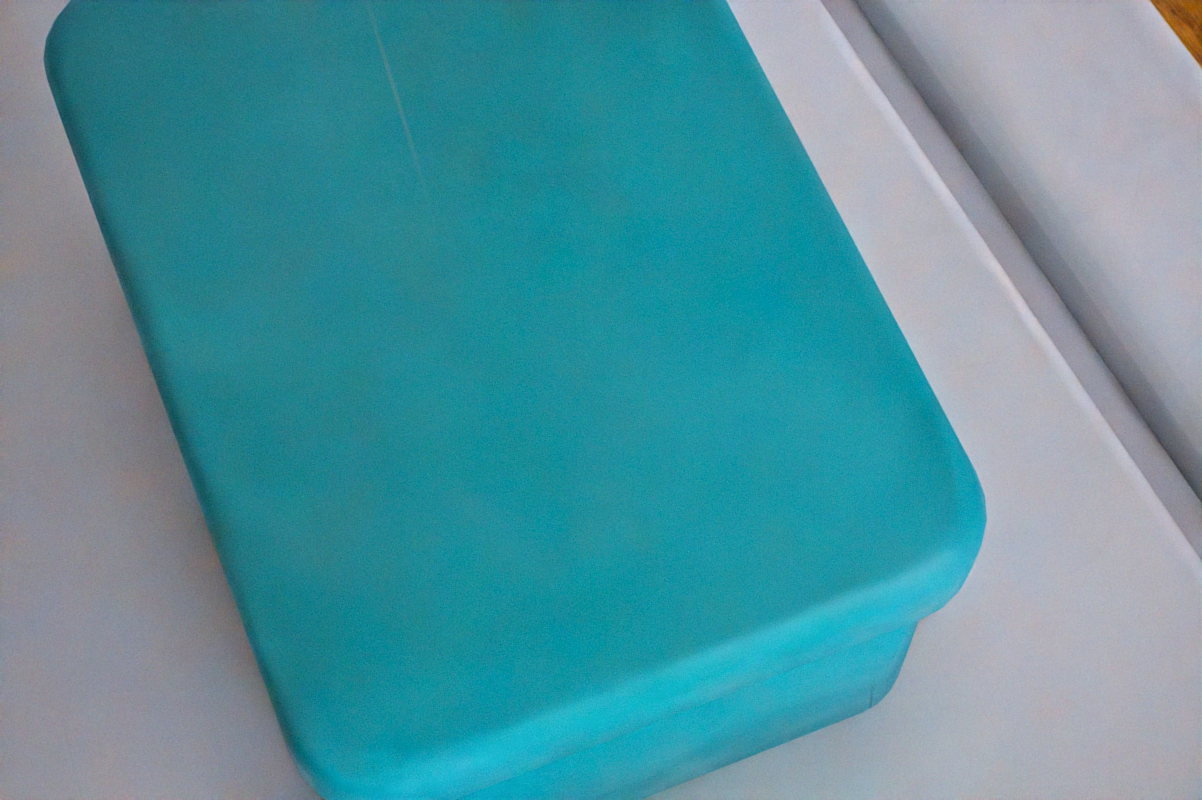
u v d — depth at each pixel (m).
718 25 0.365
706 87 0.360
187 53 0.362
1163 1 2.247
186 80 0.360
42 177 0.432
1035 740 0.384
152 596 0.394
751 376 0.337
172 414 0.336
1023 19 0.455
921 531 0.326
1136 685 0.388
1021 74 0.449
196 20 0.365
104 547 0.398
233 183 0.351
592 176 0.352
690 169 0.353
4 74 0.442
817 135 0.438
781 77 0.444
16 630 0.391
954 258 0.426
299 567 0.323
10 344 0.416
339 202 0.350
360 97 0.359
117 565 0.396
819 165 0.435
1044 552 0.399
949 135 0.457
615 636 0.318
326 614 0.320
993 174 0.448
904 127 0.440
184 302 0.342
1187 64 0.453
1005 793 0.379
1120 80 0.449
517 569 0.323
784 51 0.446
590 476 0.329
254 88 0.359
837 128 0.438
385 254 0.346
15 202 0.429
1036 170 0.441
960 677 0.389
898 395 0.336
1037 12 0.456
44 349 0.415
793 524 0.326
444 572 0.323
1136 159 0.440
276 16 0.365
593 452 0.331
